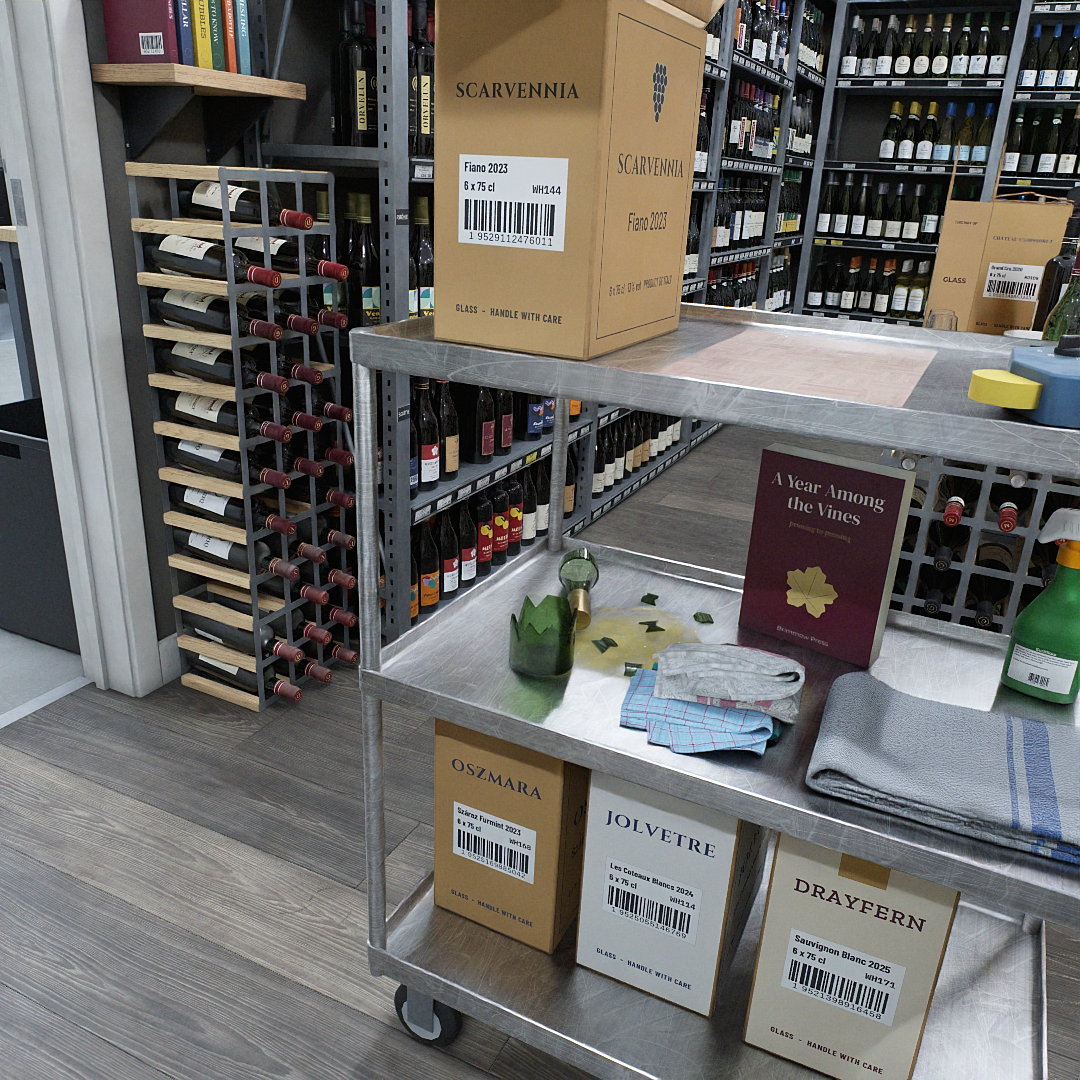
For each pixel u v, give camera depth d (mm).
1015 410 776
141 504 1890
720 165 3602
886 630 1221
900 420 688
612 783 1067
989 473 1785
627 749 937
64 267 1681
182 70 1548
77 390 1769
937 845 821
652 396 771
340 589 2304
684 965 1105
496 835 1172
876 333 1136
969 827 838
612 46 818
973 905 1309
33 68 1566
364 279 1979
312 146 1877
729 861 1030
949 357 1037
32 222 1665
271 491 2048
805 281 5246
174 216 1778
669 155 988
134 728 1885
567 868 1178
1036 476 1836
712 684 999
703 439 4242
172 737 1862
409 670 1065
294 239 2149
